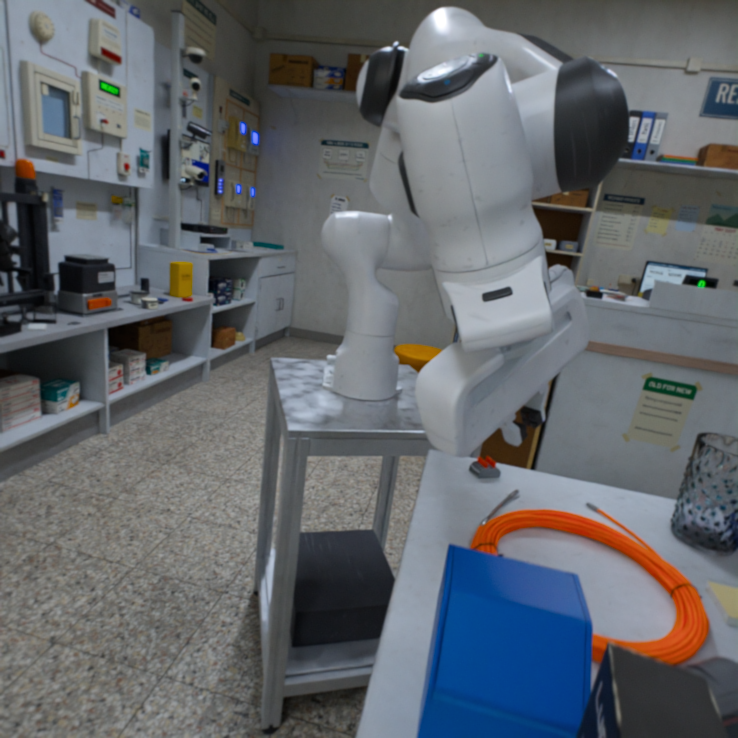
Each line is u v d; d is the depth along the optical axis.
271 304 4.109
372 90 0.713
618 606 0.502
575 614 0.337
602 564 0.567
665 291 2.042
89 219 2.684
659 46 3.558
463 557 0.382
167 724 1.084
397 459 1.450
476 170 0.327
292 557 0.962
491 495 0.688
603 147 0.382
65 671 1.171
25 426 1.978
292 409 0.972
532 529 0.619
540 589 0.357
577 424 2.255
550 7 3.636
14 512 1.706
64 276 2.177
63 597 1.381
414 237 0.987
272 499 1.387
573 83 0.375
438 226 0.362
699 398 2.118
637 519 0.676
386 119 0.746
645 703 0.219
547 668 0.320
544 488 0.729
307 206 4.376
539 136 0.385
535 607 0.339
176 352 3.193
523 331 0.337
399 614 0.453
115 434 2.349
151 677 1.185
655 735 0.205
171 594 1.442
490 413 0.420
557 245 3.945
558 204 3.709
